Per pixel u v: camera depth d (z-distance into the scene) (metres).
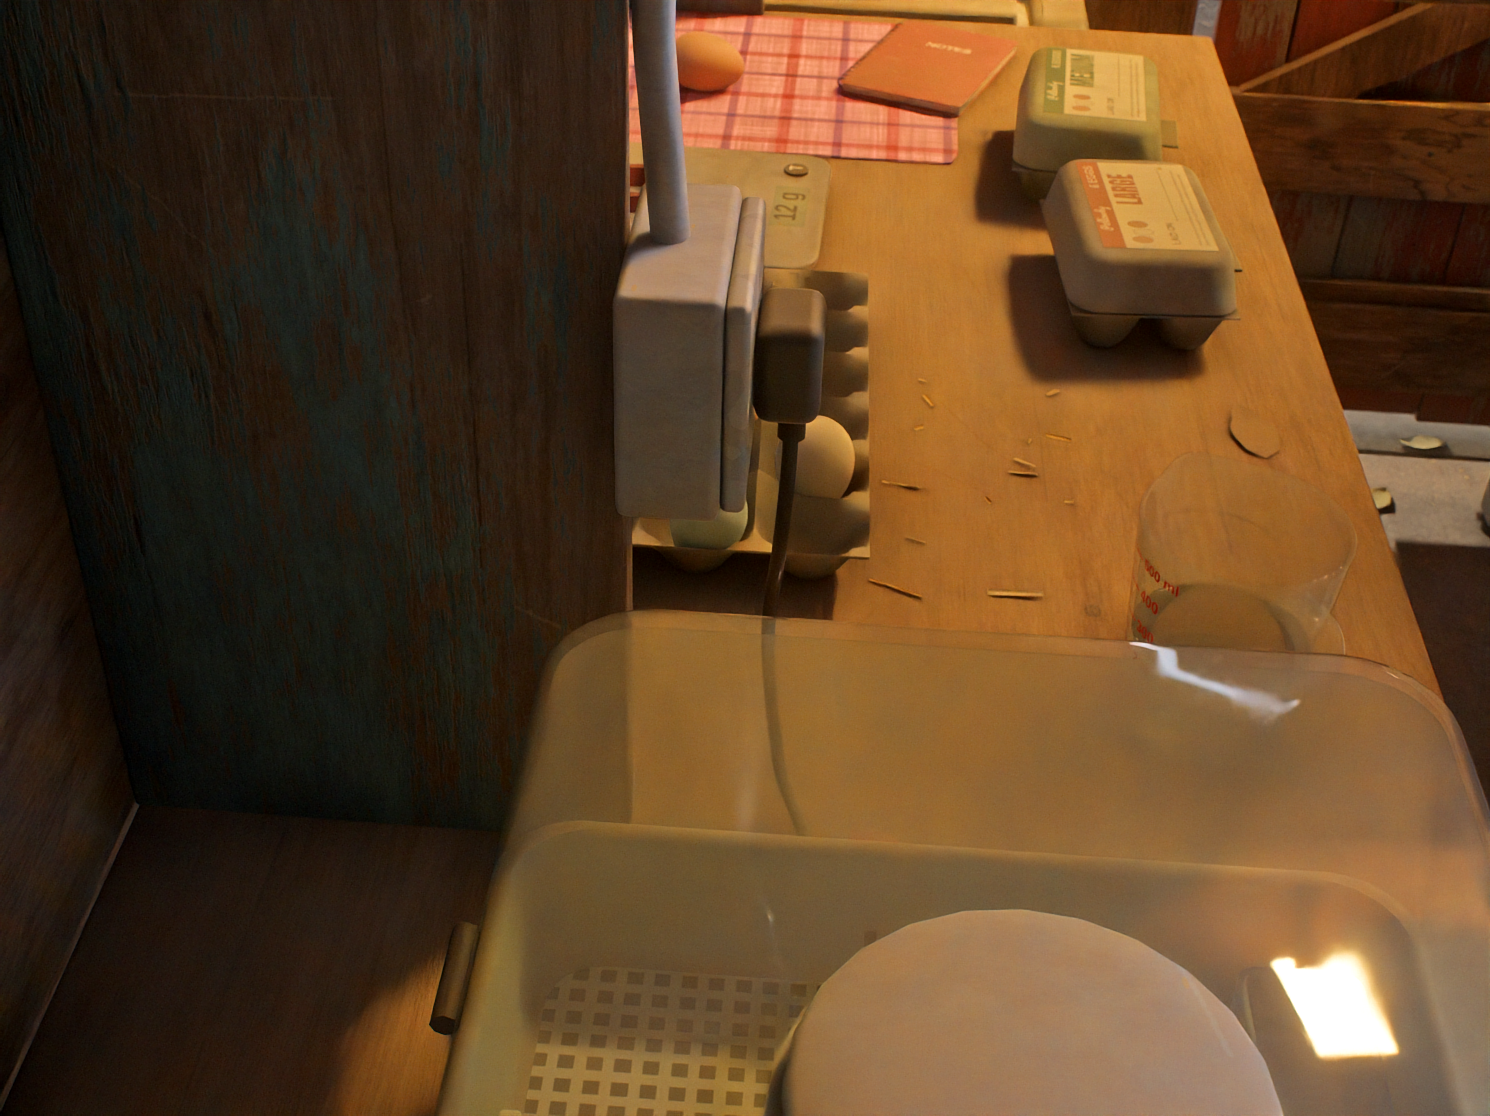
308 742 0.784
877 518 1.004
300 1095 0.697
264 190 0.628
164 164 0.624
